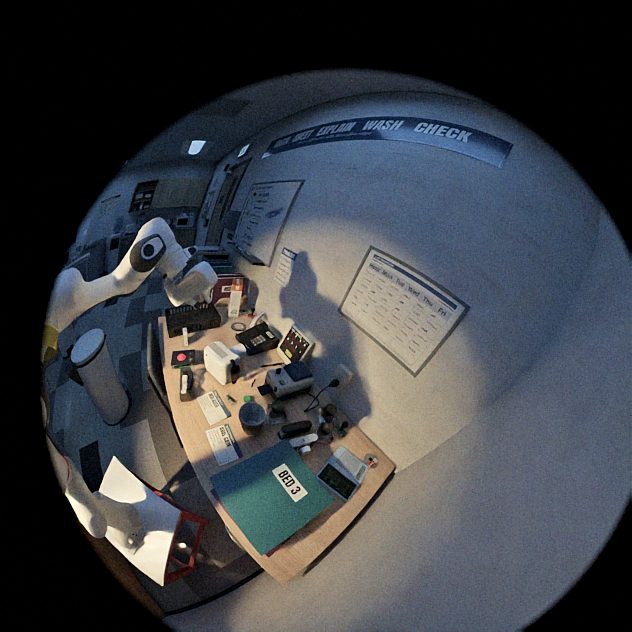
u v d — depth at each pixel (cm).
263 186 86.6
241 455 56.9
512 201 25.5
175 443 94.4
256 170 88.4
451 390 60.8
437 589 11.9
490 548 12.5
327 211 68.1
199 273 32.4
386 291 65.3
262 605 23.9
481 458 34.3
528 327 38.9
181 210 191.0
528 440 22.9
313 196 69.1
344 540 52.3
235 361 71.8
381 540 36.9
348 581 25.8
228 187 123.7
